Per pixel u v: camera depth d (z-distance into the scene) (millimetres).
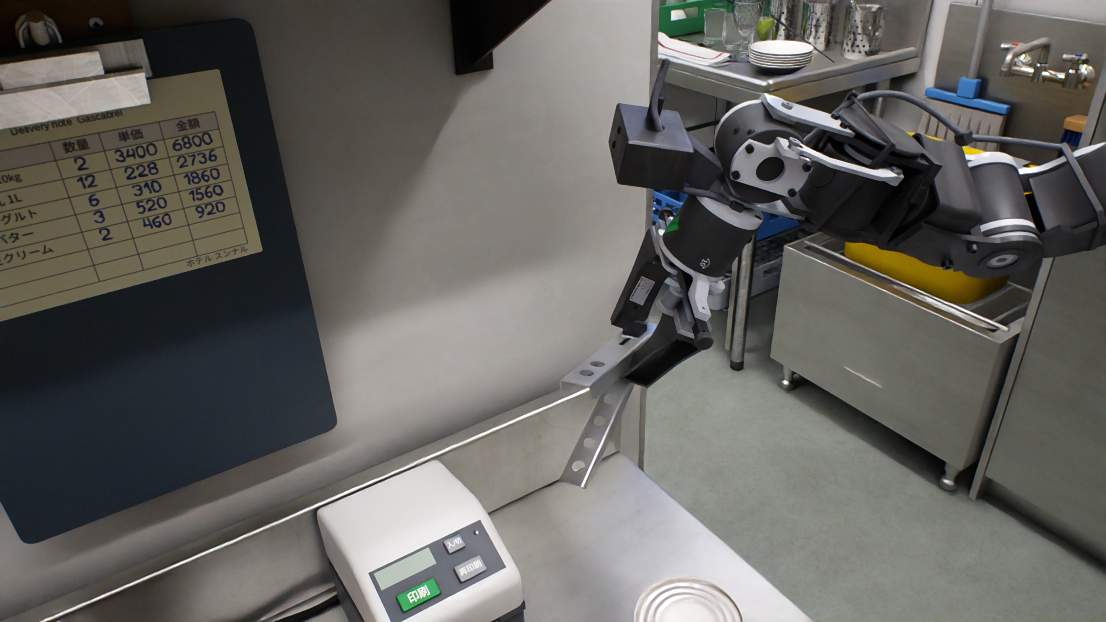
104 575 615
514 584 591
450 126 622
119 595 592
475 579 582
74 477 533
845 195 553
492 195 671
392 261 644
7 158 435
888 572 1709
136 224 488
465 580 577
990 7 1937
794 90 1943
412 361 697
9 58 416
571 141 694
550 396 784
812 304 2061
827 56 2206
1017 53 1760
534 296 745
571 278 762
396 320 670
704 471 2005
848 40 2152
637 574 715
